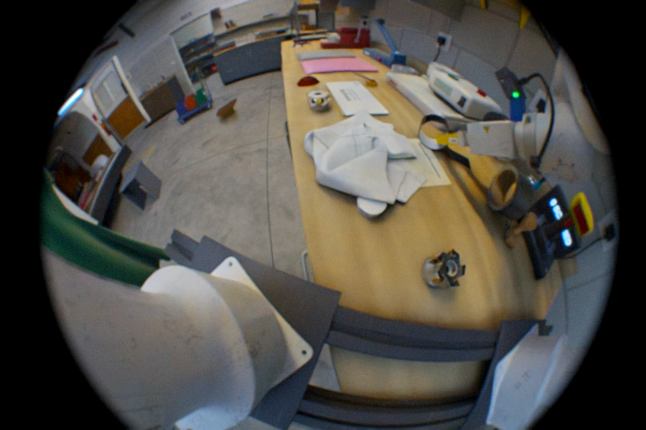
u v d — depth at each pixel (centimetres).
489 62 22.7
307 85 42.9
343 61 54.9
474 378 11.7
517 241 20.7
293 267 108.4
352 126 30.8
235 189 136.8
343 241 22.0
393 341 13.7
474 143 18.2
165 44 118.5
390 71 53.9
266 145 160.4
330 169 24.0
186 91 270.3
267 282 15.4
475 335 12.2
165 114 259.7
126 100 77.3
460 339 12.3
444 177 26.7
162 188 144.3
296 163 28.0
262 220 123.3
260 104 205.8
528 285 16.5
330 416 9.5
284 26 213.3
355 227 22.8
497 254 20.0
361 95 38.4
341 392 13.7
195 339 5.6
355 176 22.8
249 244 115.2
